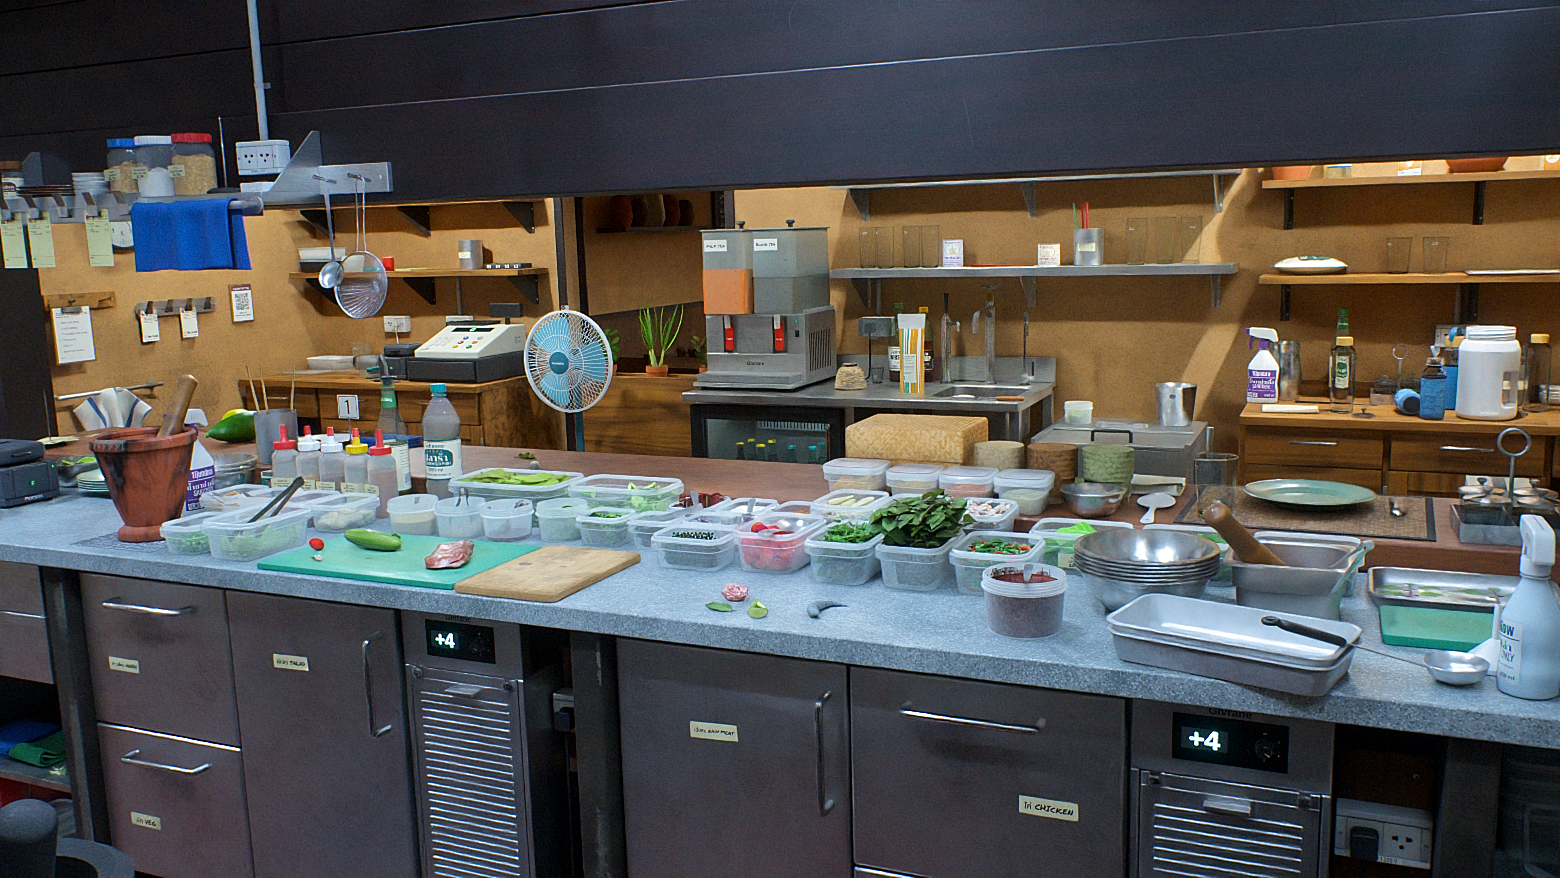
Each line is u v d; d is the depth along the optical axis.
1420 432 3.664
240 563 2.410
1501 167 3.935
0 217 2.937
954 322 4.535
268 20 2.811
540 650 2.694
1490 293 4.002
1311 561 1.939
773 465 2.952
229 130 2.870
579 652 2.105
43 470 3.050
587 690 2.111
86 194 2.783
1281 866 1.732
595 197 8.042
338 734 2.401
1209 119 2.026
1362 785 1.779
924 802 1.921
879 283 4.805
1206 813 1.759
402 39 2.673
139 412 4.952
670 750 2.096
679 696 2.071
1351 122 1.944
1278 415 3.831
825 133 2.293
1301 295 4.228
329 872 2.472
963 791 1.891
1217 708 1.666
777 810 2.030
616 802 2.157
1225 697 1.658
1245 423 3.842
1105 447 2.471
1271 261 4.248
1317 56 1.949
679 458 3.078
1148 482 2.582
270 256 5.670
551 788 2.312
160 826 2.656
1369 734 2.155
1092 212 4.461
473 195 2.627
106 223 2.799
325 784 2.437
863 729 1.943
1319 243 4.180
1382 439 3.708
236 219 2.624
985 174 2.189
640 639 2.088
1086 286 4.510
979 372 4.705
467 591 2.155
